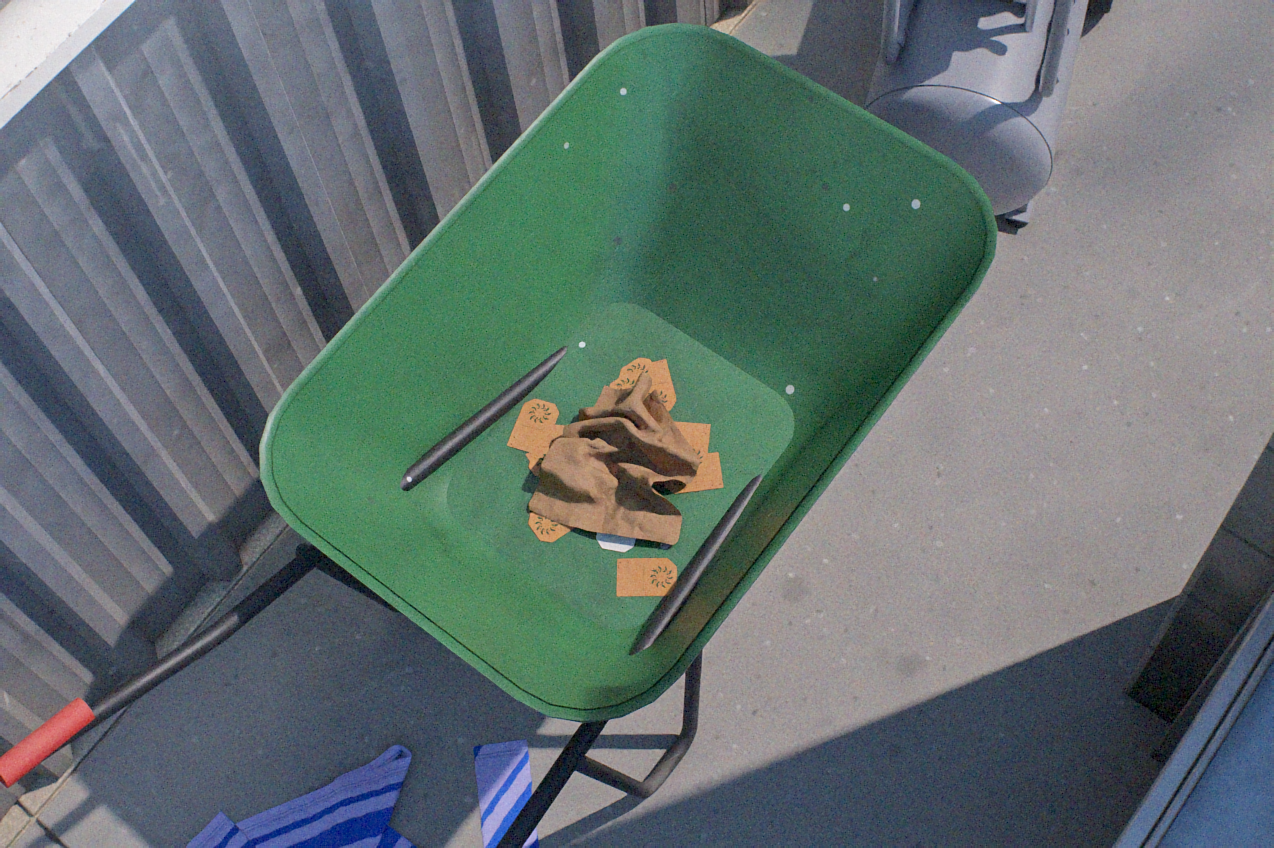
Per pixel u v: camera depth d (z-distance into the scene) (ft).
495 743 7.876
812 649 7.973
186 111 6.246
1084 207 8.946
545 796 6.371
